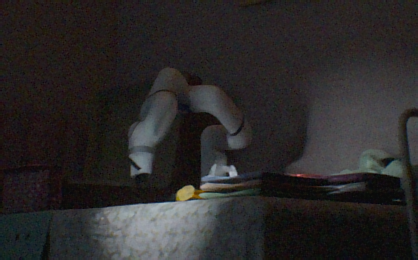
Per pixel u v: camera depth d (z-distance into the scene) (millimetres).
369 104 3645
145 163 3244
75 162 4557
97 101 4475
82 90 4698
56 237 3270
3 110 4386
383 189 2970
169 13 4545
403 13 3566
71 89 4666
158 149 4127
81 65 4706
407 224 2914
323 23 3845
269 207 2642
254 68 4105
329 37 3816
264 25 4083
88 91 4715
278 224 2648
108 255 3056
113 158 4367
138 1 4724
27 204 3518
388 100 3582
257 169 4043
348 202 2855
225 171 3362
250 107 4103
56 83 4625
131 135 3289
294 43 3950
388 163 3513
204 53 4343
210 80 4299
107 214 3085
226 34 4249
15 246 3403
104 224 3081
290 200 2711
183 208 2826
